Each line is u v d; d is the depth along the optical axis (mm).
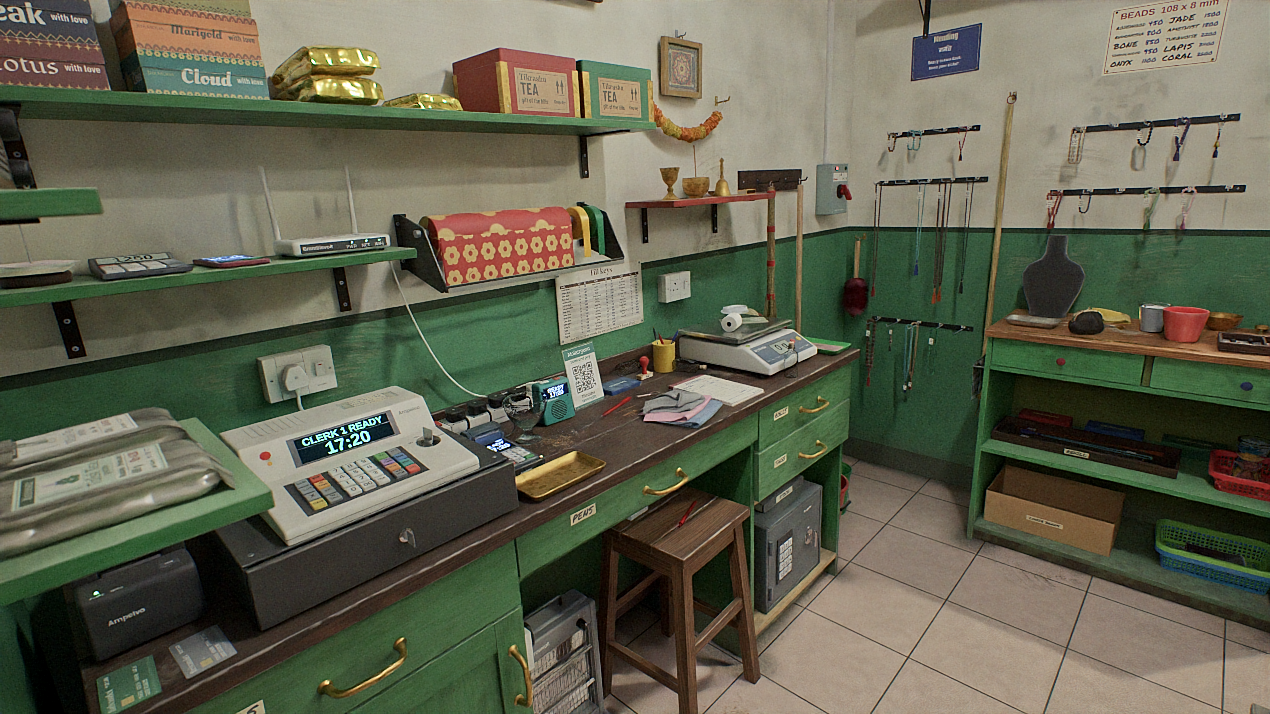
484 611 1040
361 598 856
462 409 1413
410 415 1085
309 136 1167
